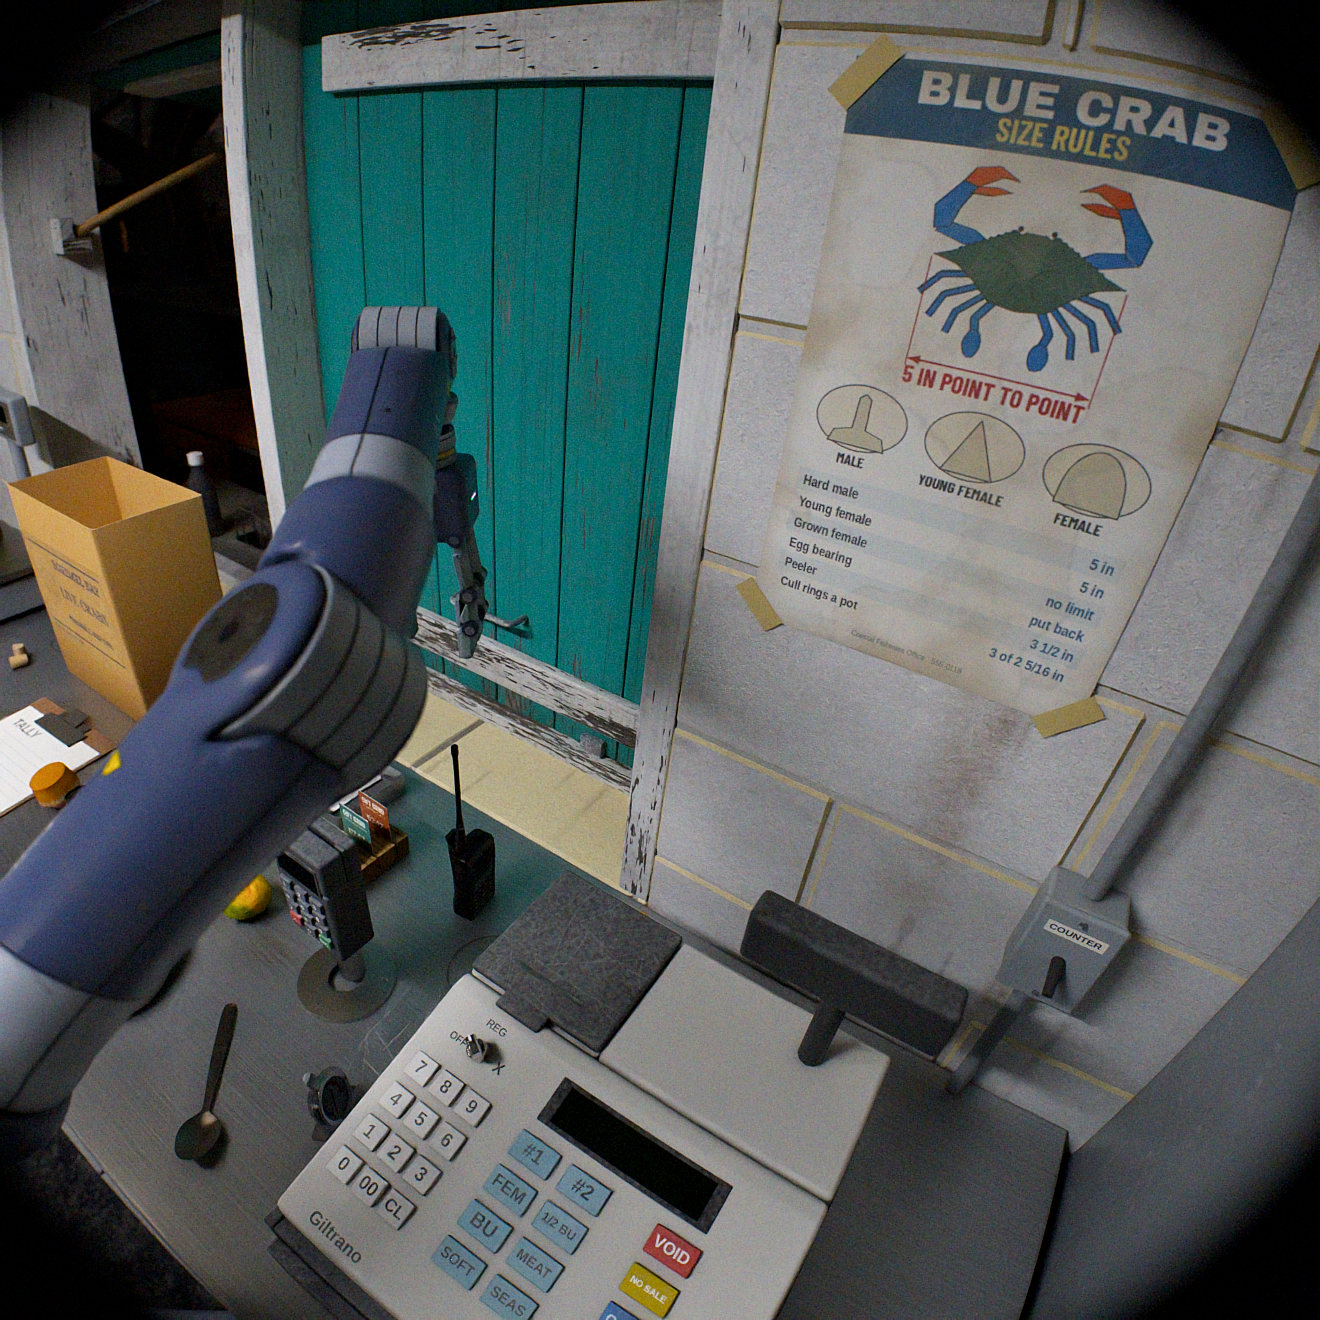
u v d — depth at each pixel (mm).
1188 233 385
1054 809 586
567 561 994
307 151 932
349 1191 500
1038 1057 698
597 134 720
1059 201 415
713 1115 538
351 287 995
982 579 541
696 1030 599
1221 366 405
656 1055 577
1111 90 372
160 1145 614
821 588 616
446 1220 486
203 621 327
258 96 853
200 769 281
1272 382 394
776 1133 529
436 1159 516
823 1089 563
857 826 702
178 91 1196
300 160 941
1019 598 532
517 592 1073
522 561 1040
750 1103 549
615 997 613
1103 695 532
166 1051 695
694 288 568
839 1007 521
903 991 483
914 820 665
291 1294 528
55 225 1246
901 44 423
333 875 655
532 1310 441
